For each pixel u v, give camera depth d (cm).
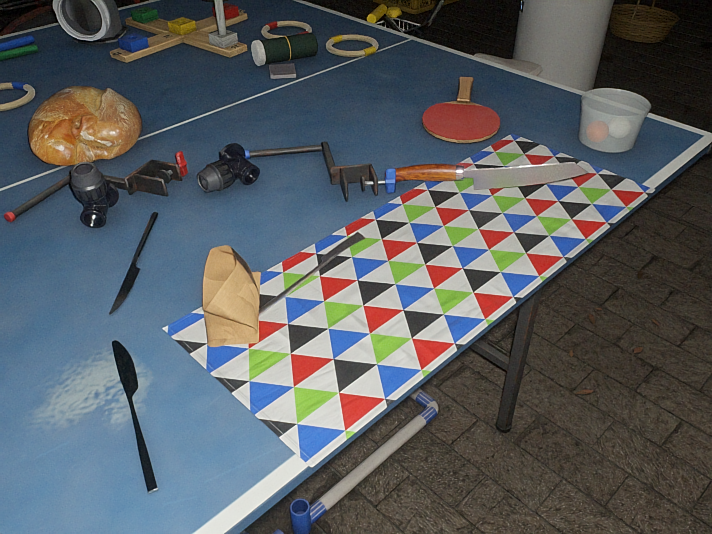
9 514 61.8
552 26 261.5
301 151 116.3
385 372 75.6
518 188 107.5
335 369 76.0
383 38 164.4
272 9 183.3
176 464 66.0
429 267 91.1
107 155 114.2
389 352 78.2
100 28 171.2
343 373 75.5
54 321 82.8
